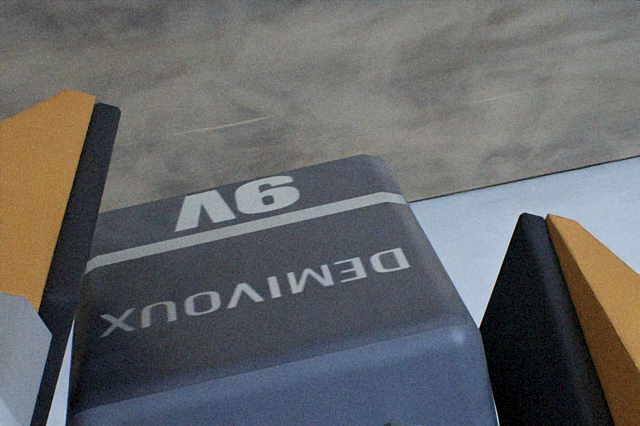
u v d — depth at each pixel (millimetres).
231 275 128
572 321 119
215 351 114
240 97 557
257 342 114
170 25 528
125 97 544
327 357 111
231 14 531
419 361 111
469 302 596
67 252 108
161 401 111
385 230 130
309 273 125
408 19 552
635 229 617
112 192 573
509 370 127
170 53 536
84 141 125
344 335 112
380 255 125
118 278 132
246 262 130
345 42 552
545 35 573
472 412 113
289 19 539
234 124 565
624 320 115
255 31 539
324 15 541
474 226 617
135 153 563
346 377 111
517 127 602
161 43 532
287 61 551
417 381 112
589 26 575
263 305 120
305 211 139
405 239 127
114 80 538
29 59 523
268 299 121
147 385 112
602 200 625
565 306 121
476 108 590
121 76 538
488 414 113
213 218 142
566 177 632
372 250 127
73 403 112
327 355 111
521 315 127
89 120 125
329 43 550
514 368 126
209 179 581
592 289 119
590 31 577
